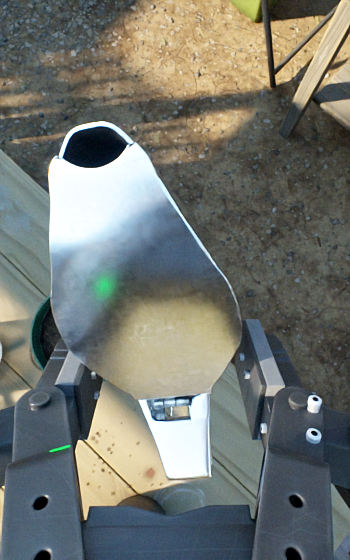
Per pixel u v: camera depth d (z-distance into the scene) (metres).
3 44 1.486
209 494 0.444
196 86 1.474
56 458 0.069
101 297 0.082
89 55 1.486
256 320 0.127
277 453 0.071
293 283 1.363
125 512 0.067
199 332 0.089
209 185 1.413
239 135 1.446
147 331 0.089
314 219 1.400
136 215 0.068
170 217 0.069
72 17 1.511
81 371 0.100
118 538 0.062
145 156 0.063
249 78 1.484
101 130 0.065
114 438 0.452
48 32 1.499
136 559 0.059
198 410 0.111
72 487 0.064
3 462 0.085
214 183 1.415
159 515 0.066
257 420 0.103
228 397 0.462
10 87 1.460
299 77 1.489
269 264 1.368
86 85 1.467
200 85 1.475
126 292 0.081
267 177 1.422
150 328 0.088
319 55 1.042
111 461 0.448
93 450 0.450
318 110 1.470
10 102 1.451
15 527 0.057
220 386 0.464
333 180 1.426
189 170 1.420
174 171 1.419
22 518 0.059
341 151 1.446
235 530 0.064
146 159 0.064
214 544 0.061
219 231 1.388
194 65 1.488
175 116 1.453
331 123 1.463
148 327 0.088
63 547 0.055
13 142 1.426
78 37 1.498
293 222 1.397
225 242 1.382
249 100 1.470
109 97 1.461
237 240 1.383
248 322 0.125
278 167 1.430
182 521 0.066
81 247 0.073
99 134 0.066
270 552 0.055
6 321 0.471
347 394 1.305
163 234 0.071
